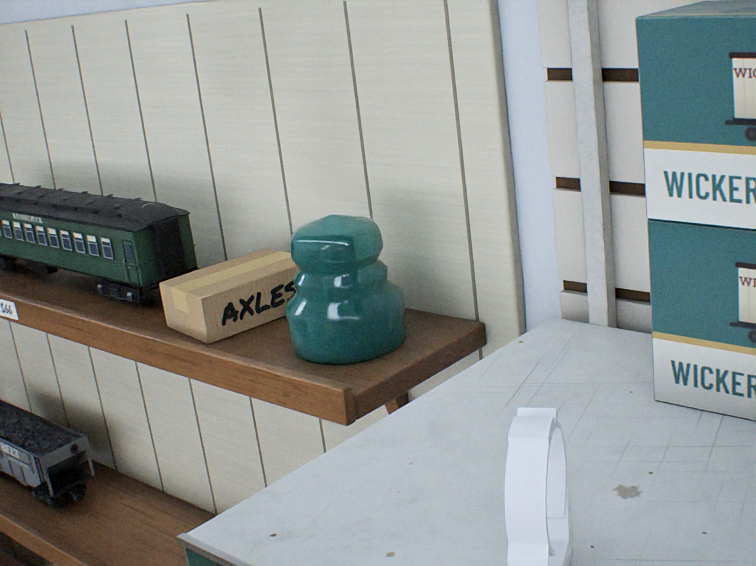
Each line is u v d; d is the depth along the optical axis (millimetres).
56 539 1147
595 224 706
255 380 764
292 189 919
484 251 796
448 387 658
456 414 620
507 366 678
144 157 1055
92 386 1276
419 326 822
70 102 1119
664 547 462
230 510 539
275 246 958
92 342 911
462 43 751
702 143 533
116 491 1245
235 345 827
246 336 844
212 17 922
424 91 788
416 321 834
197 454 1158
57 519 1191
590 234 711
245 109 929
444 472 554
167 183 1041
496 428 596
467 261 810
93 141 1110
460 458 567
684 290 569
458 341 792
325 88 856
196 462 1165
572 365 667
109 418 1271
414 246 843
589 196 702
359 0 803
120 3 1027
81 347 1265
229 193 980
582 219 726
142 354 860
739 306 549
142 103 1030
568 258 744
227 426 1100
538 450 408
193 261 947
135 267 908
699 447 545
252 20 889
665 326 584
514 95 750
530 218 773
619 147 689
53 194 1024
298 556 491
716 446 543
